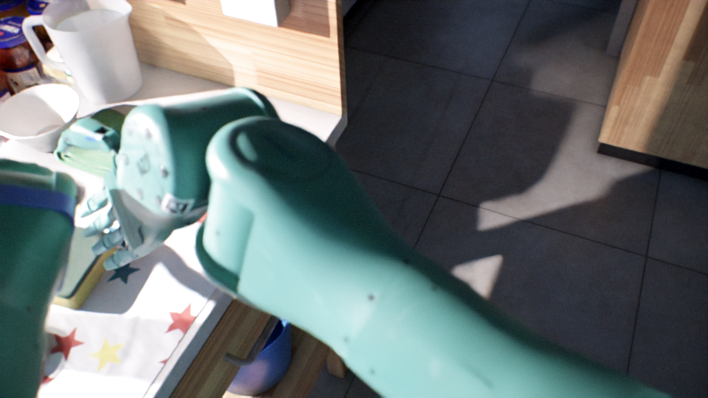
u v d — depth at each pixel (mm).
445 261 1729
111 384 658
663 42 1586
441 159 1992
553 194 1878
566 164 1959
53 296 403
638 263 1704
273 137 390
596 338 1559
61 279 433
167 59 1001
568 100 2161
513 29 2452
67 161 876
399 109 2159
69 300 702
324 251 346
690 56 1583
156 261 762
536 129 2069
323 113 935
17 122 898
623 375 318
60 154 876
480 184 1915
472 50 2370
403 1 2613
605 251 1734
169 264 758
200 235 424
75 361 677
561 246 1750
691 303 1616
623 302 1625
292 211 350
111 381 660
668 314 1597
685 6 1503
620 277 1676
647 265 1698
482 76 2264
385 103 2183
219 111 421
